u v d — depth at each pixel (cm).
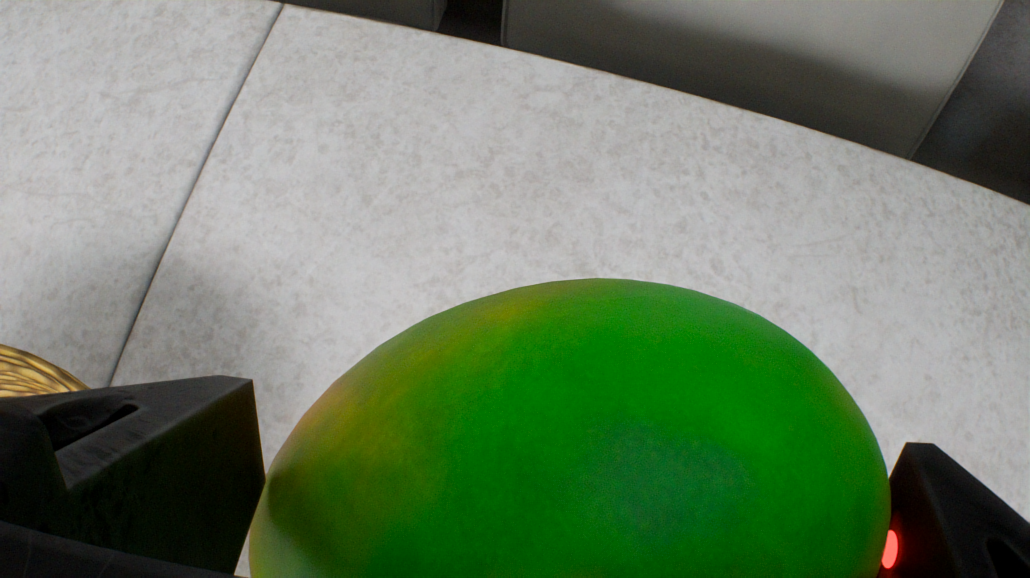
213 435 8.0
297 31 55.0
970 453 44.0
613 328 8.0
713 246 49.0
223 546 8.5
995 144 101.8
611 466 6.7
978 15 66.6
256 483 9.7
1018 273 48.6
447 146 51.4
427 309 47.4
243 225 49.3
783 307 47.6
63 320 46.9
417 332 9.9
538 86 53.2
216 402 8.1
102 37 55.1
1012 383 45.7
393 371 9.2
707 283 48.1
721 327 8.2
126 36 55.1
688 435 6.7
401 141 51.6
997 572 7.6
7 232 49.2
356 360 46.2
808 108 84.8
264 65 53.9
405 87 53.1
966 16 67.3
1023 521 7.8
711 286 48.0
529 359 7.9
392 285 47.9
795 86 82.7
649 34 83.4
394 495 7.8
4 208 49.9
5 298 47.4
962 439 44.4
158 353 46.2
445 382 8.3
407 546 7.4
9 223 49.4
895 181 51.0
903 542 8.6
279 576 9.2
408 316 47.2
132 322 47.5
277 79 53.4
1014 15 80.5
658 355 7.6
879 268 48.6
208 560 8.0
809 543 6.5
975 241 49.4
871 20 72.0
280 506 9.3
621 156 51.3
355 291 47.8
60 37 55.3
